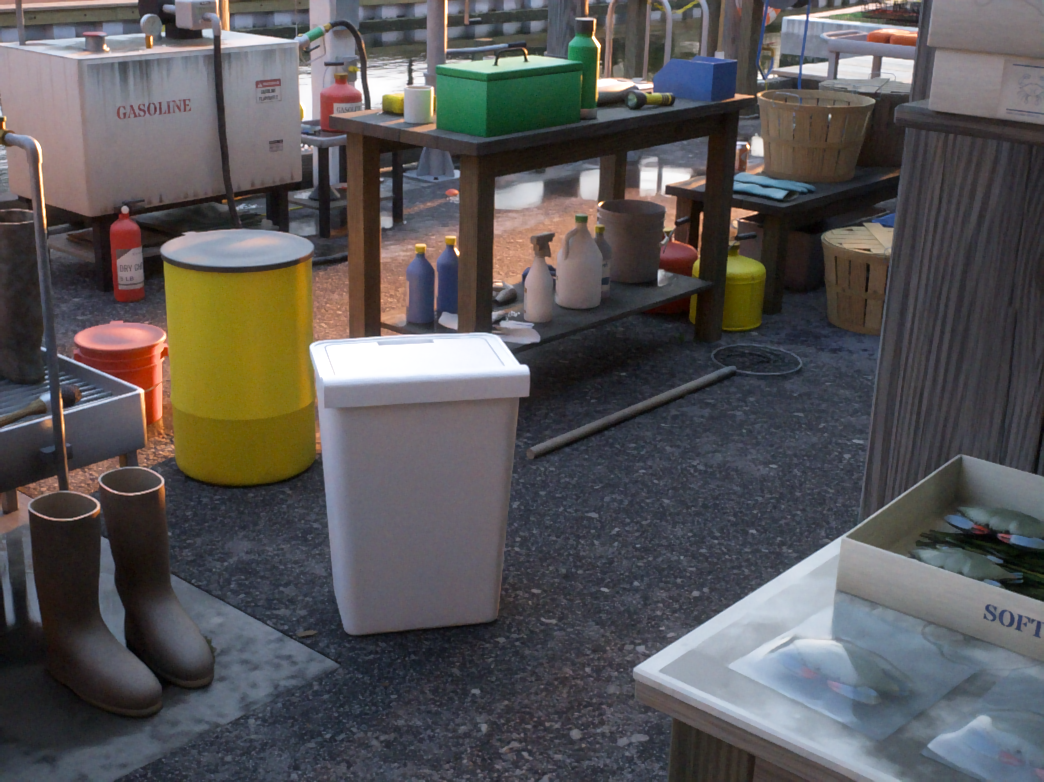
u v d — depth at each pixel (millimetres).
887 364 1682
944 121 1274
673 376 4517
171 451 3812
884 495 1728
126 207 5026
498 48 7432
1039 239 1509
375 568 2853
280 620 2967
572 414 4168
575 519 3481
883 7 16557
